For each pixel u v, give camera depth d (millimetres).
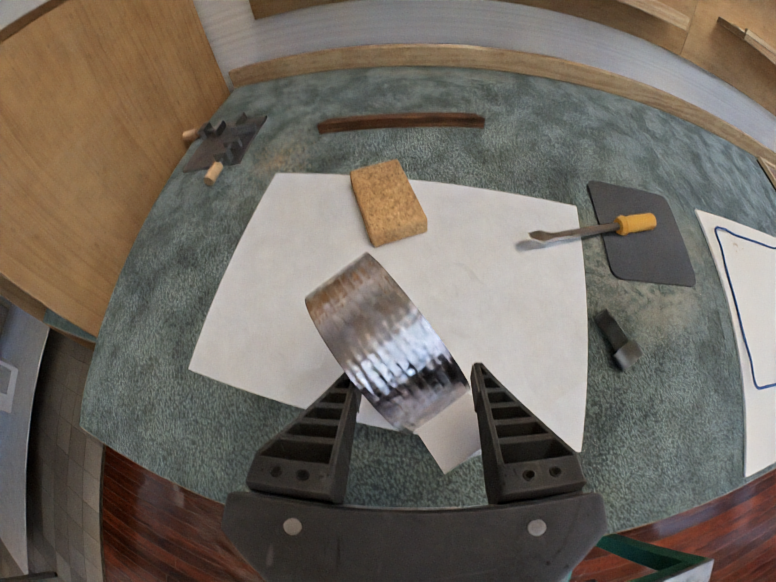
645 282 322
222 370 318
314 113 514
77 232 322
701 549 615
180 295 367
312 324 334
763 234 331
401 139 456
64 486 915
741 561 472
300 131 491
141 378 319
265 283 361
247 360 321
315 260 369
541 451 111
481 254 355
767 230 341
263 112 541
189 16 412
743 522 584
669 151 434
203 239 405
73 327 480
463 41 541
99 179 348
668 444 237
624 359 265
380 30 537
